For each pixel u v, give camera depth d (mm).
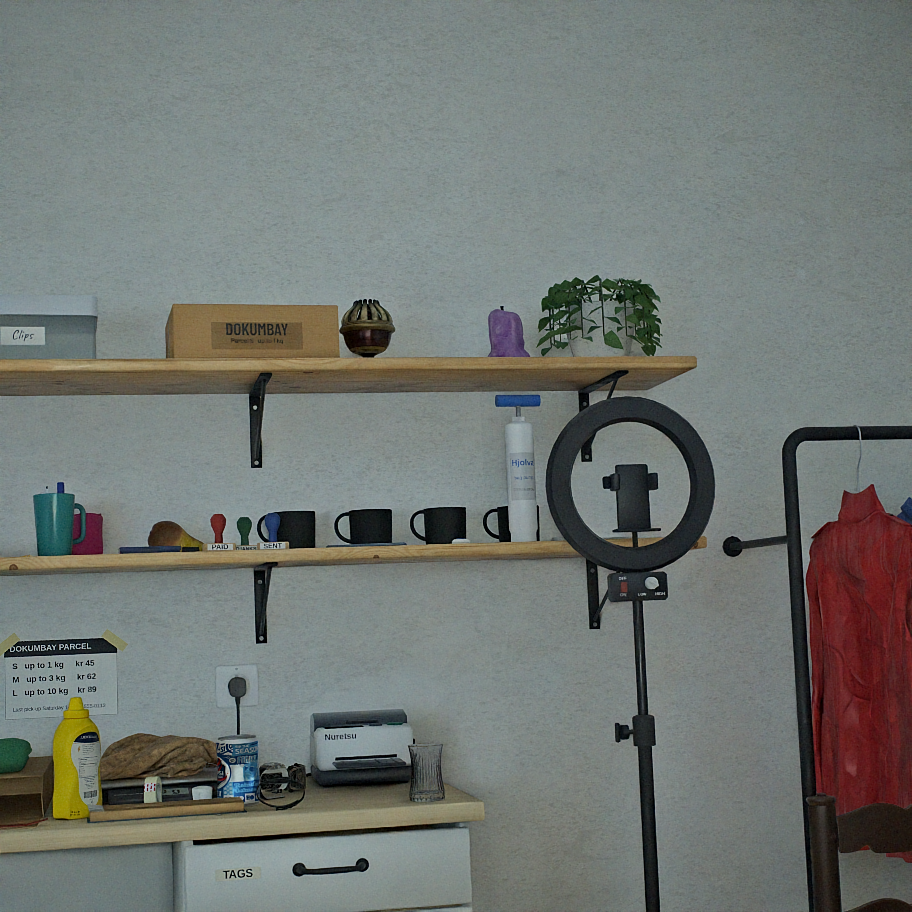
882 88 3463
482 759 3124
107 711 2980
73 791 2484
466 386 3114
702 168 3353
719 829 3212
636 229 3308
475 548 2857
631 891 3160
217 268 3113
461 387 3125
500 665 3151
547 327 3244
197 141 3131
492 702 3140
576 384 3147
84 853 2907
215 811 2484
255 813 2473
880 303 3409
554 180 3280
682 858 3189
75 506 2828
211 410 3082
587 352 3038
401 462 3151
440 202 3223
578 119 3305
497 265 3235
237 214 3132
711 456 3291
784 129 3403
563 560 3201
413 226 3206
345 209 3180
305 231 3158
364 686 3089
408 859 2487
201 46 3152
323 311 2858
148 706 2999
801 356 3357
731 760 3232
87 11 3111
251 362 2806
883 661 2979
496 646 3153
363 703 3086
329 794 2701
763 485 3309
